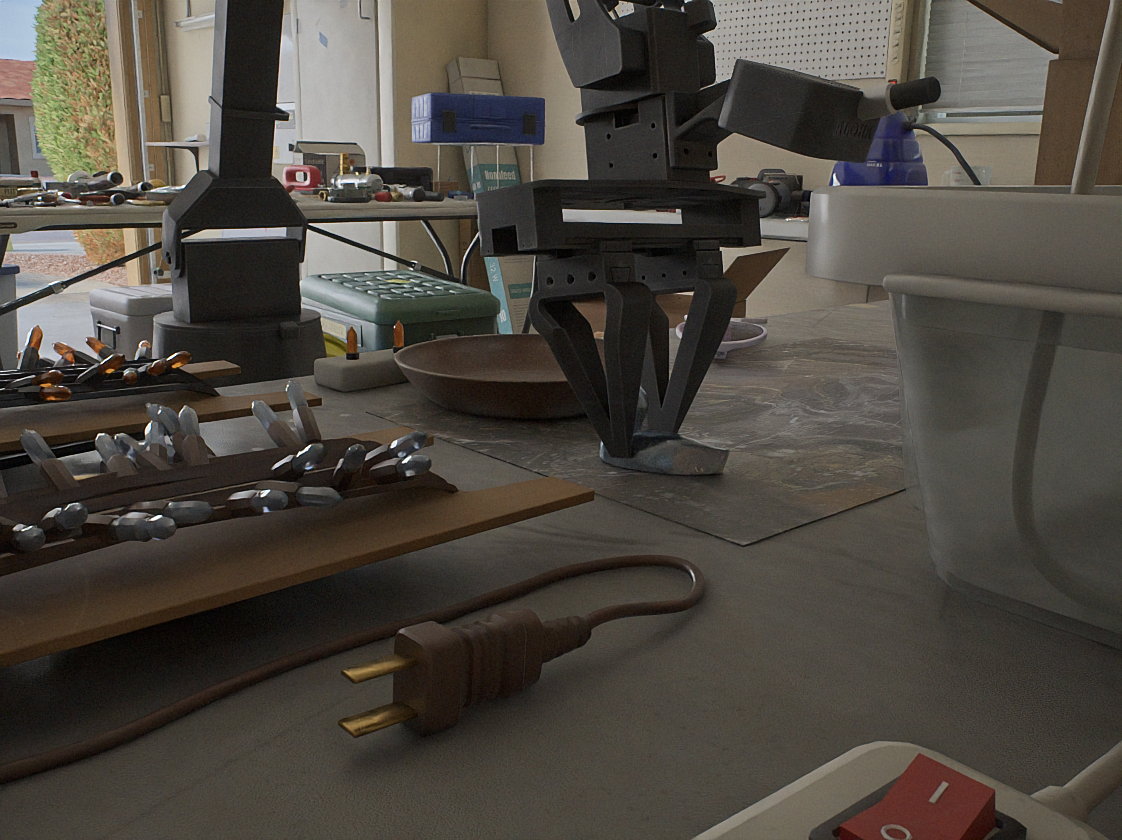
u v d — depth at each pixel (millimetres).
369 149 4547
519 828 211
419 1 4353
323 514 326
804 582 338
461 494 348
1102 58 285
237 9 701
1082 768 236
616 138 435
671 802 220
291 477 316
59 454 444
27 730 244
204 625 300
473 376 628
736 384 639
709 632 301
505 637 255
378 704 258
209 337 746
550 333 442
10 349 4056
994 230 263
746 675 276
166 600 261
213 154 748
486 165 4451
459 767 232
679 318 3136
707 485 436
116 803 217
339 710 255
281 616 307
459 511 331
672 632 301
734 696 265
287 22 5066
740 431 526
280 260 799
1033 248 256
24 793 220
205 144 5690
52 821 211
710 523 390
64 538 273
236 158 748
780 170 3347
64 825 210
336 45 4627
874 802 165
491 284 4479
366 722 235
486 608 315
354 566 293
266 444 491
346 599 319
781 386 635
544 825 212
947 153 3093
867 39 3208
